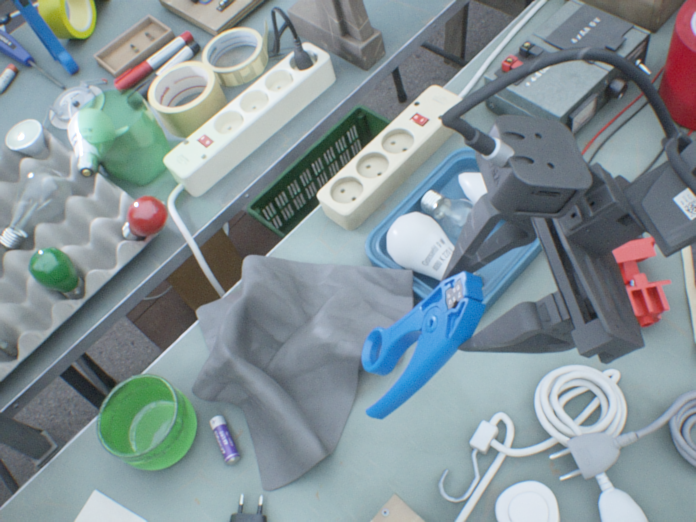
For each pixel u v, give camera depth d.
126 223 0.832
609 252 0.413
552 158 0.340
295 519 0.623
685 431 0.588
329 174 1.750
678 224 0.362
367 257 0.754
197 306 1.244
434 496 0.608
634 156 0.751
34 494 0.689
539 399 0.615
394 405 0.512
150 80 0.964
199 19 1.005
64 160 0.912
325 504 0.625
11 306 0.777
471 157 0.771
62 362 0.776
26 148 0.892
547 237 0.418
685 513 0.561
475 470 0.603
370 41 0.879
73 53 1.063
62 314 0.761
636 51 0.766
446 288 0.482
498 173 0.338
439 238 0.691
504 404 0.638
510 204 0.337
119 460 0.689
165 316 1.322
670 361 0.627
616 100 0.796
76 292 0.786
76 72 1.036
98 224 0.805
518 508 0.568
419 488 0.615
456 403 0.648
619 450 0.596
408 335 0.516
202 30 1.026
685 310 0.649
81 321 0.790
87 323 0.787
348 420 0.662
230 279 1.276
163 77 0.913
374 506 0.615
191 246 0.816
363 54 0.883
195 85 0.943
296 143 0.867
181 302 1.331
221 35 0.970
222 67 0.972
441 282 0.493
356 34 0.874
